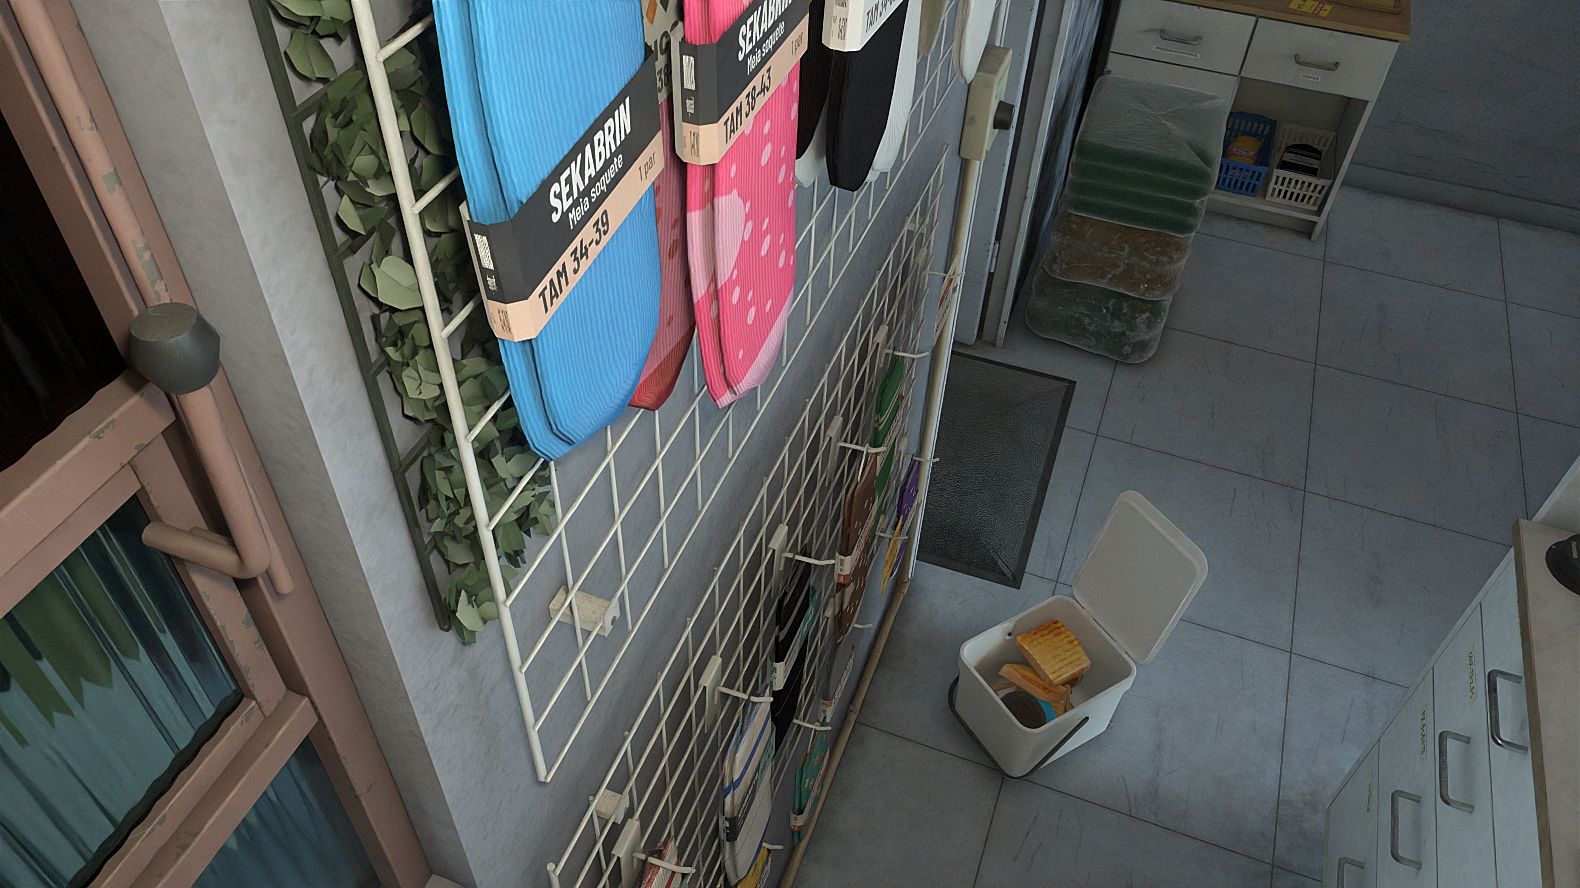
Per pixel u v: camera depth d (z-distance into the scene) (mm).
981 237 2601
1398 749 1638
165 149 324
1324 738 2089
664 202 466
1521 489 2541
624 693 794
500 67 297
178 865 437
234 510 347
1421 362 2835
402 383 416
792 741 1527
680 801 954
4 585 337
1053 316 2790
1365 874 1625
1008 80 2335
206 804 453
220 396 388
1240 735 2089
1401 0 2881
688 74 380
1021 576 2329
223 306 363
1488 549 2416
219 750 453
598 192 364
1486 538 2437
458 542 472
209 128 314
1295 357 2835
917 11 640
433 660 519
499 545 498
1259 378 2776
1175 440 2619
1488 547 2420
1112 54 3029
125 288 339
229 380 390
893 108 647
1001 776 2018
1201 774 2032
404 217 363
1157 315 2690
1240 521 2452
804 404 1065
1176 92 2652
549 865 706
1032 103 2394
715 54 376
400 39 329
